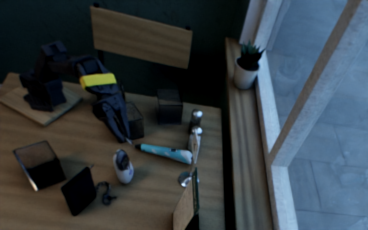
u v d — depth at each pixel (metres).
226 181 1.238
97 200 0.763
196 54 1.570
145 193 0.806
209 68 1.640
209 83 1.720
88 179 0.690
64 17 1.402
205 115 1.023
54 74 0.780
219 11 1.394
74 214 0.720
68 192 0.648
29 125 0.837
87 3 1.354
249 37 1.233
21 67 1.612
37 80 0.818
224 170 1.303
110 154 0.847
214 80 1.704
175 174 0.862
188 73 1.663
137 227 0.748
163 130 0.942
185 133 0.957
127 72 1.650
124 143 0.880
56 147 0.819
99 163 0.823
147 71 1.647
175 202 0.812
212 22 1.435
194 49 1.547
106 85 0.636
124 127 0.695
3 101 0.845
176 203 0.811
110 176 0.809
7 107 0.853
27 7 1.363
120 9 1.378
